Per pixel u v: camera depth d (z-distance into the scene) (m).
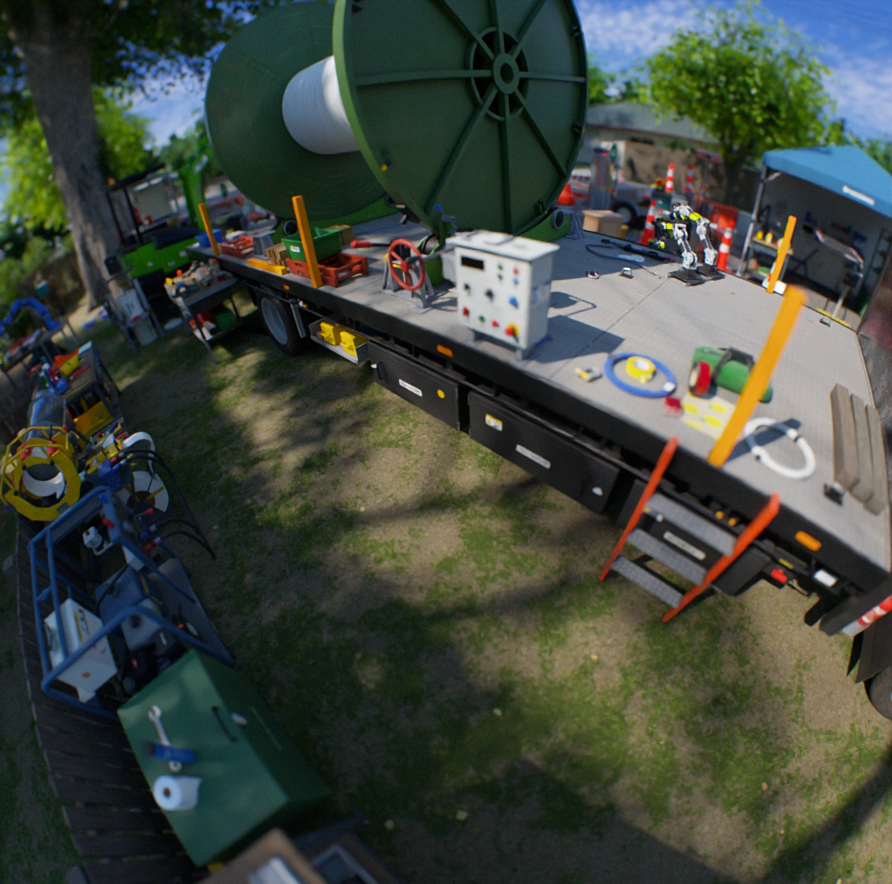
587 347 1.647
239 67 1.973
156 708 1.021
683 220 4.268
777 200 5.306
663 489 1.330
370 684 1.584
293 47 2.137
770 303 2.086
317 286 2.367
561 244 2.797
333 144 2.618
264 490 2.442
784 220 5.439
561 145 2.459
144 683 1.206
